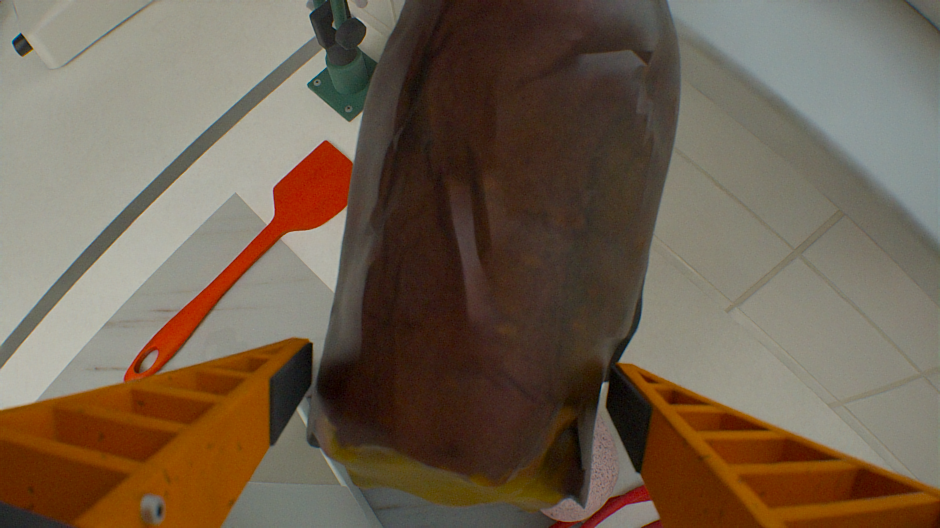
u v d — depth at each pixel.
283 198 0.493
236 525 0.186
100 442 0.084
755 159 0.310
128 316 0.473
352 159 0.508
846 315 0.337
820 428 0.421
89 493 0.069
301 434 0.422
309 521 0.264
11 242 0.501
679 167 0.371
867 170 0.217
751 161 0.314
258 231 0.491
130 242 0.494
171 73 0.547
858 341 0.343
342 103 0.518
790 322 0.393
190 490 0.079
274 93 0.532
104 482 0.069
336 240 0.486
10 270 0.492
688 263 0.448
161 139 0.525
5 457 0.069
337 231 0.489
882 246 0.231
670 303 0.459
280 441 0.421
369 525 0.374
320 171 0.499
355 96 0.520
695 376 0.440
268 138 0.518
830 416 0.423
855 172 0.219
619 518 0.411
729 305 0.445
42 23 0.503
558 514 0.374
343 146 0.512
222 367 0.121
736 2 0.244
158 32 0.566
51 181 0.519
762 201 0.330
